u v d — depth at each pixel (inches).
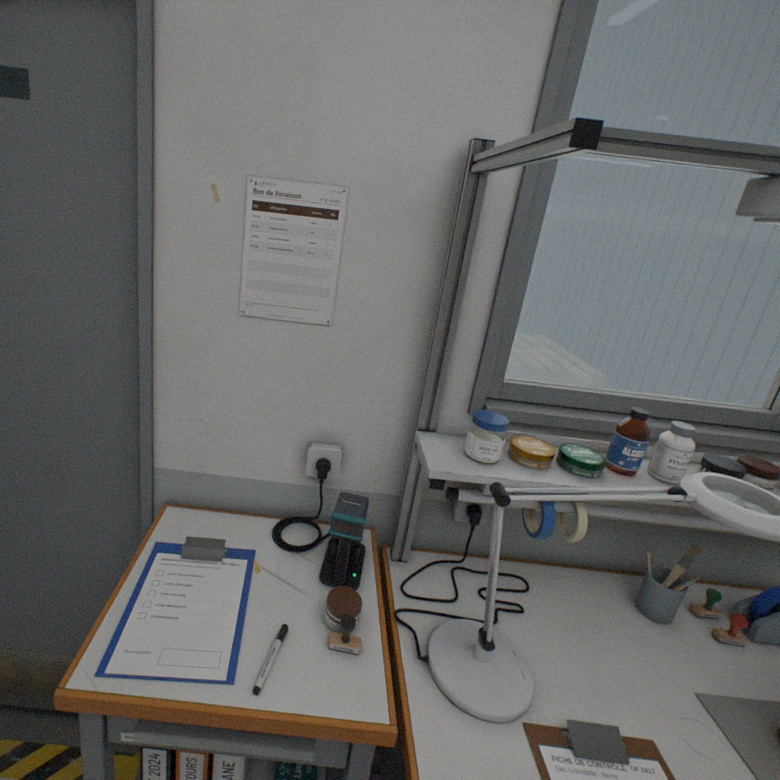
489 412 38.01
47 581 54.99
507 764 29.85
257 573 40.04
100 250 42.79
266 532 45.12
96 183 40.99
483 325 41.06
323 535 45.65
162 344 42.51
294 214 38.54
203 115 36.56
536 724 32.34
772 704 35.80
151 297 40.78
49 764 56.46
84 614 56.40
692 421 44.69
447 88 35.47
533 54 34.61
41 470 50.28
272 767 46.59
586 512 37.30
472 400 42.79
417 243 39.08
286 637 34.47
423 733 31.03
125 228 42.11
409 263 39.61
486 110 35.85
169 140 37.19
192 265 40.22
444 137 36.52
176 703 29.18
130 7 36.82
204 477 46.71
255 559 41.58
